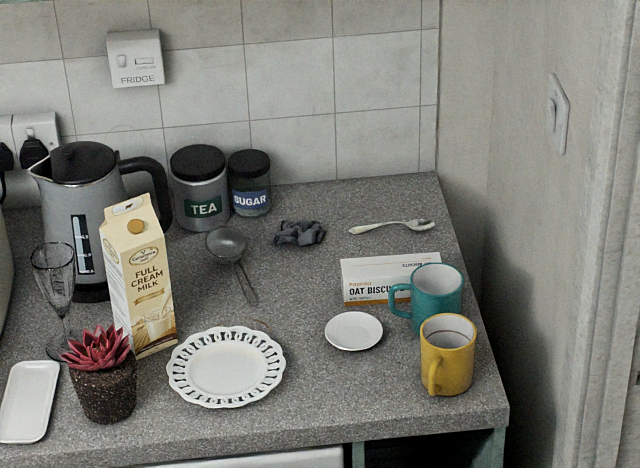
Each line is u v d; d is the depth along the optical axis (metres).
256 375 1.983
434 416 1.918
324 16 2.196
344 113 2.314
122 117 2.272
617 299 1.761
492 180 2.397
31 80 2.211
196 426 1.913
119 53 2.157
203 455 1.916
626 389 1.856
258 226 2.291
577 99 1.783
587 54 1.716
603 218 1.689
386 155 2.377
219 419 1.923
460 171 2.425
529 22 2.012
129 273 1.932
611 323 1.792
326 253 2.225
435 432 1.938
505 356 2.423
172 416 1.931
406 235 2.257
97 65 2.207
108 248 1.945
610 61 1.569
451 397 1.943
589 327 1.801
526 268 2.185
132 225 1.906
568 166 1.860
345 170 2.387
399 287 2.020
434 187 2.366
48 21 2.149
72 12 2.144
